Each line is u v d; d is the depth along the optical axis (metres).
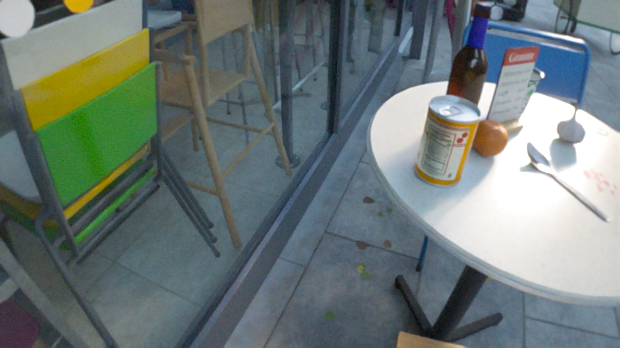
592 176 0.504
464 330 1.001
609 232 0.404
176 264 1.260
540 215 0.437
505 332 1.022
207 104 1.112
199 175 1.685
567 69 0.936
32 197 0.653
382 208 1.512
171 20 1.296
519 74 0.556
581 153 0.560
